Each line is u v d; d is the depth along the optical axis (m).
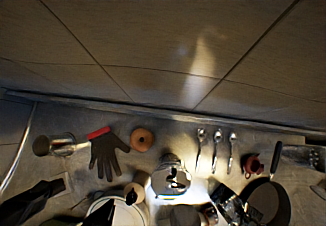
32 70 0.197
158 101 0.338
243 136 0.482
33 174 0.411
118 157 0.447
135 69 0.176
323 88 0.136
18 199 0.263
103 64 0.167
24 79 0.255
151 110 0.385
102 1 0.072
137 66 0.167
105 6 0.076
